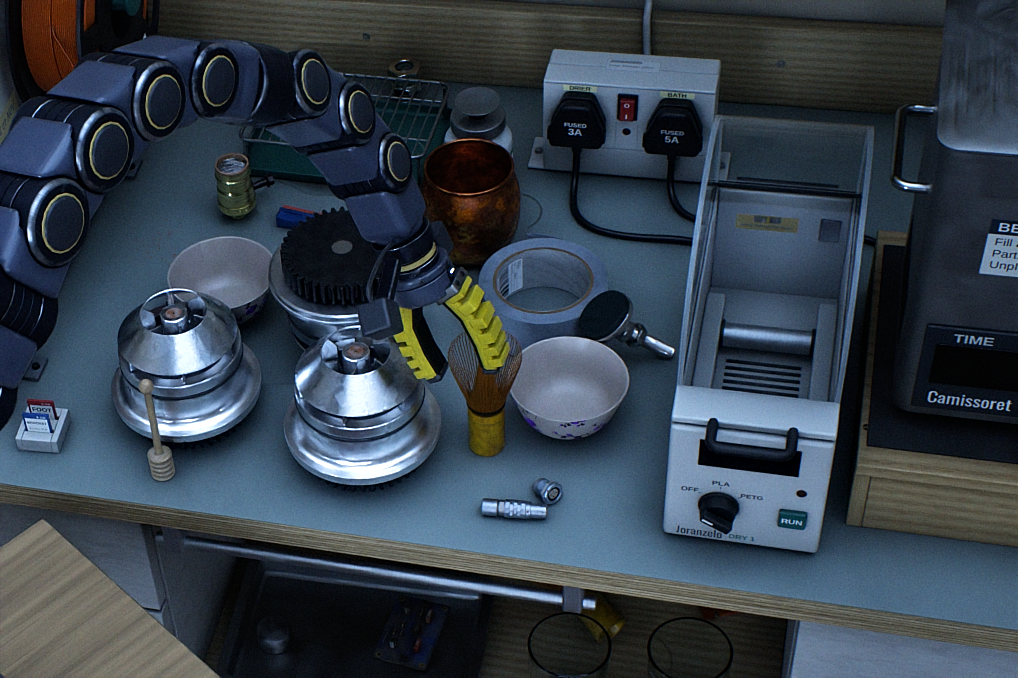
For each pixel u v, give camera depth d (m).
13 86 1.648
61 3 1.591
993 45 1.338
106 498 1.632
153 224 1.870
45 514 1.712
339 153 1.368
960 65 1.330
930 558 1.474
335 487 1.604
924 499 1.462
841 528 1.505
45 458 1.674
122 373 1.641
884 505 1.479
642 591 1.513
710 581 1.487
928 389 1.432
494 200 1.699
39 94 1.671
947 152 1.284
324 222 1.664
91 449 1.674
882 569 1.473
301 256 1.638
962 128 1.285
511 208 1.715
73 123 1.150
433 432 1.590
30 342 1.153
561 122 1.764
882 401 1.487
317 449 1.584
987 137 1.275
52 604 1.552
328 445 1.569
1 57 1.616
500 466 1.597
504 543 1.540
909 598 1.451
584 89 1.759
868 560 1.480
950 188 1.302
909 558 1.476
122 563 1.731
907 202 1.747
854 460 1.487
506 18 1.884
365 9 1.925
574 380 1.633
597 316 1.619
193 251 1.766
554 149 1.819
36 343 1.159
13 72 1.610
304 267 1.628
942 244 1.337
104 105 1.170
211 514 1.605
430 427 1.593
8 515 1.730
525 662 1.869
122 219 1.882
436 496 1.584
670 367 1.647
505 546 1.538
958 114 1.295
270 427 1.663
